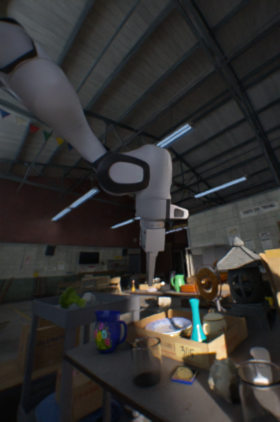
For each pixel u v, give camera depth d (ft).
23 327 5.137
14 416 3.723
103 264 34.524
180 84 19.444
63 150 25.607
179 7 8.863
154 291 6.956
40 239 28.134
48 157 26.213
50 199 31.280
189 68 17.638
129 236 42.406
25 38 0.956
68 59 13.525
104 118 20.774
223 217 14.462
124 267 38.613
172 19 12.734
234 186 39.241
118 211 38.800
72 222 33.079
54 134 21.695
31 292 24.976
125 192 1.218
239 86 22.021
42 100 1.009
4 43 0.889
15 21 0.966
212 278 2.907
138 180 1.200
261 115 24.959
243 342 1.852
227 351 1.620
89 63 14.352
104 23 11.823
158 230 1.330
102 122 22.146
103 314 2.202
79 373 3.130
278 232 11.532
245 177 21.099
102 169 1.145
